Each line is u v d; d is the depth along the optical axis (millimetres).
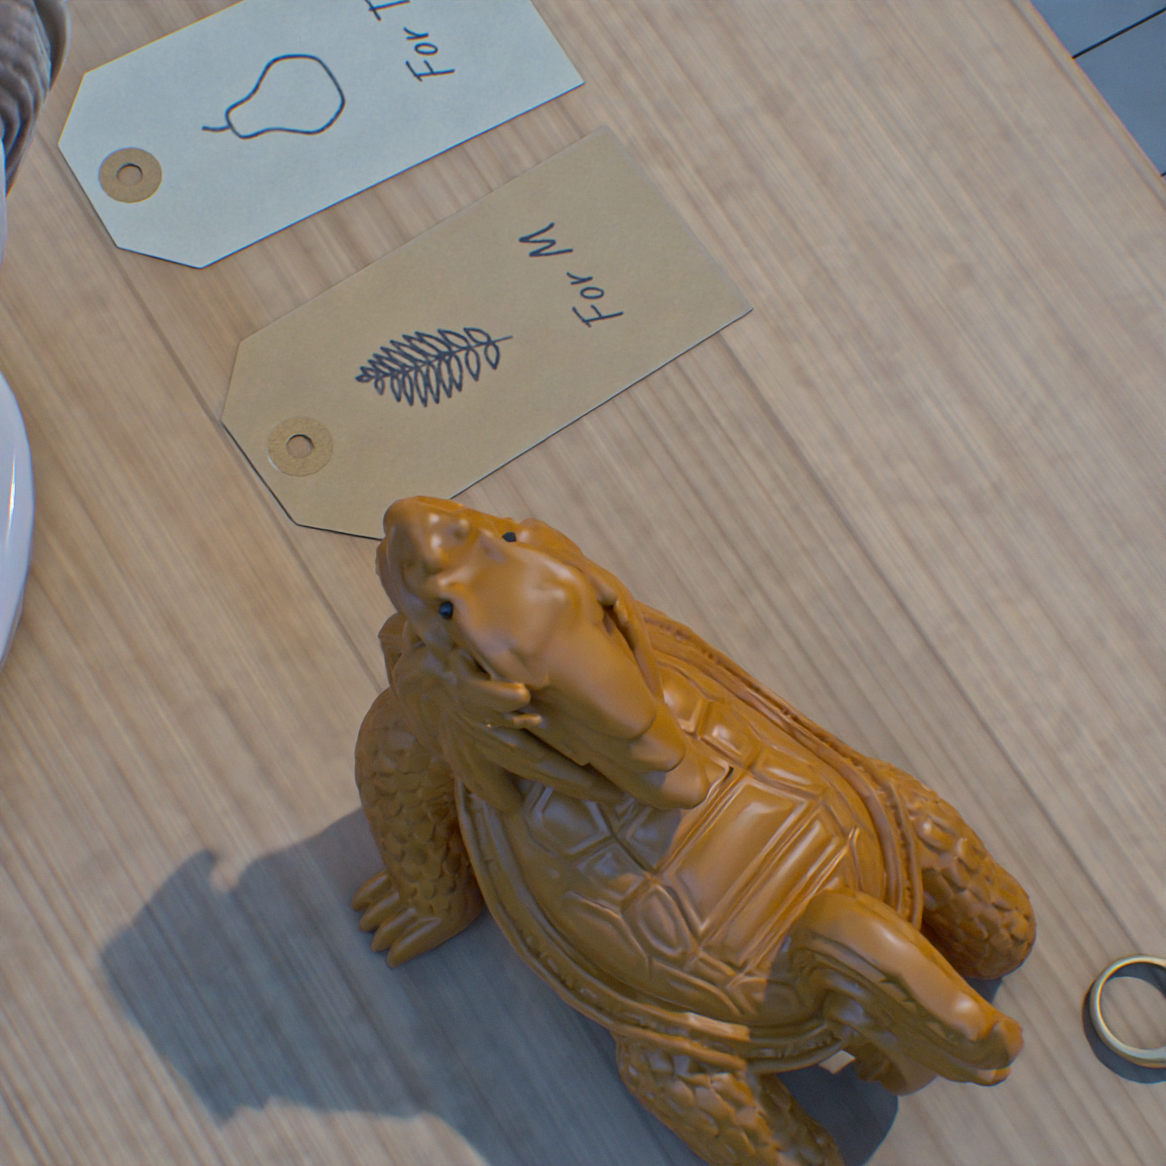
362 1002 469
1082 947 479
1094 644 498
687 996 429
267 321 512
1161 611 501
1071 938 479
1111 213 529
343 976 470
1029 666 496
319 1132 461
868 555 502
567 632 405
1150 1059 468
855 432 510
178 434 503
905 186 529
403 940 463
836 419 511
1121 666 497
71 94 526
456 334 512
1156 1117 469
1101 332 520
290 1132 460
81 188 519
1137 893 482
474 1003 470
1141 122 1459
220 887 474
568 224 522
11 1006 465
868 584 500
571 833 428
